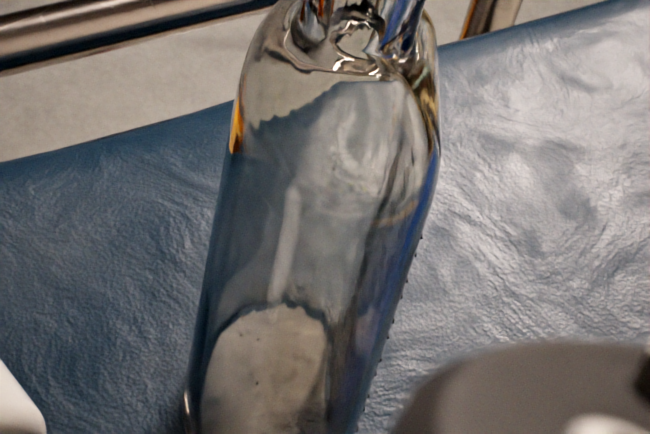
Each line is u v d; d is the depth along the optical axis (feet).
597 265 1.602
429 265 1.565
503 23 2.168
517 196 1.654
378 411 1.429
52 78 5.273
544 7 5.985
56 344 1.425
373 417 1.424
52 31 1.741
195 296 1.487
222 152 1.629
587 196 1.672
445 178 1.658
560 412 0.184
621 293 1.581
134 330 1.448
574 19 1.902
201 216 1.560
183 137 1.646
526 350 0.205
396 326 1.502
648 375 0.205
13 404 1.007
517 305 1.546
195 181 1.595
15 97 5.182
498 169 1.681
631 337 1.542
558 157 1.707
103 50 1.793
